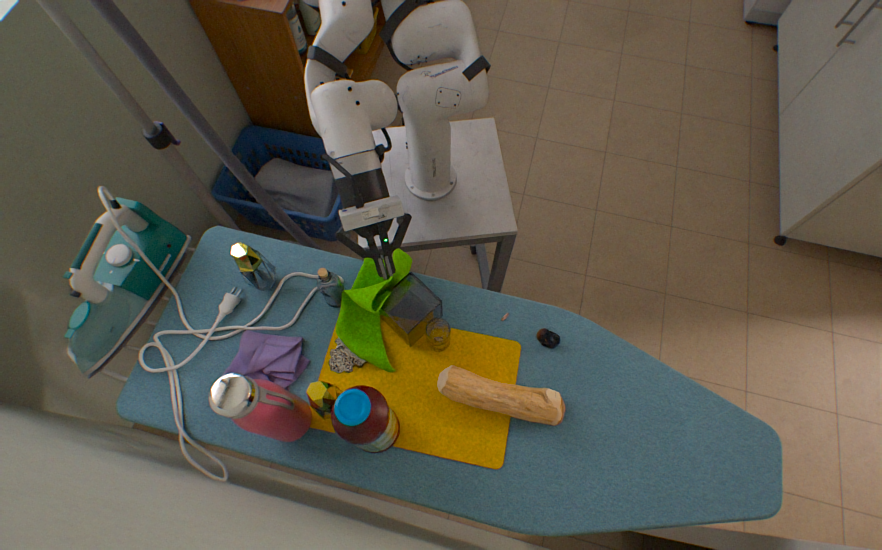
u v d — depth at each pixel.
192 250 0.917
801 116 1.830
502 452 0.763
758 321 1.756
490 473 0.754
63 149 1.140
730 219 1.924
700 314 1.767
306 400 0.798
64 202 1.175
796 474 1.553
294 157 2.015
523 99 2.169
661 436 0.775
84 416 1.397
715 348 1.717
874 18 1.545
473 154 1.187
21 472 0.420
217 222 1.811
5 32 0.961
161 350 0.818
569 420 0.785
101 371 0.825
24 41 0.999
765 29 2.341
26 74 1.018
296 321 0.852
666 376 0.813
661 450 0.767
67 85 1.112
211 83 1.595
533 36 2.324
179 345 0.835
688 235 1.896
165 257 0.863
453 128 1.218
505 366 0.817
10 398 1.157
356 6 0.749
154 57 0.772
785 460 1.569
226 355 0.828
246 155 1.829
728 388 1.661
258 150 1.890
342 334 0.811
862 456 1.574
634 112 2.139
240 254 0.762
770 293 1.799
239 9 1.383
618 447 0.769
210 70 1.575
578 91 2.187
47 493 0.371
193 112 0.861
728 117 2.128
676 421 0.785
